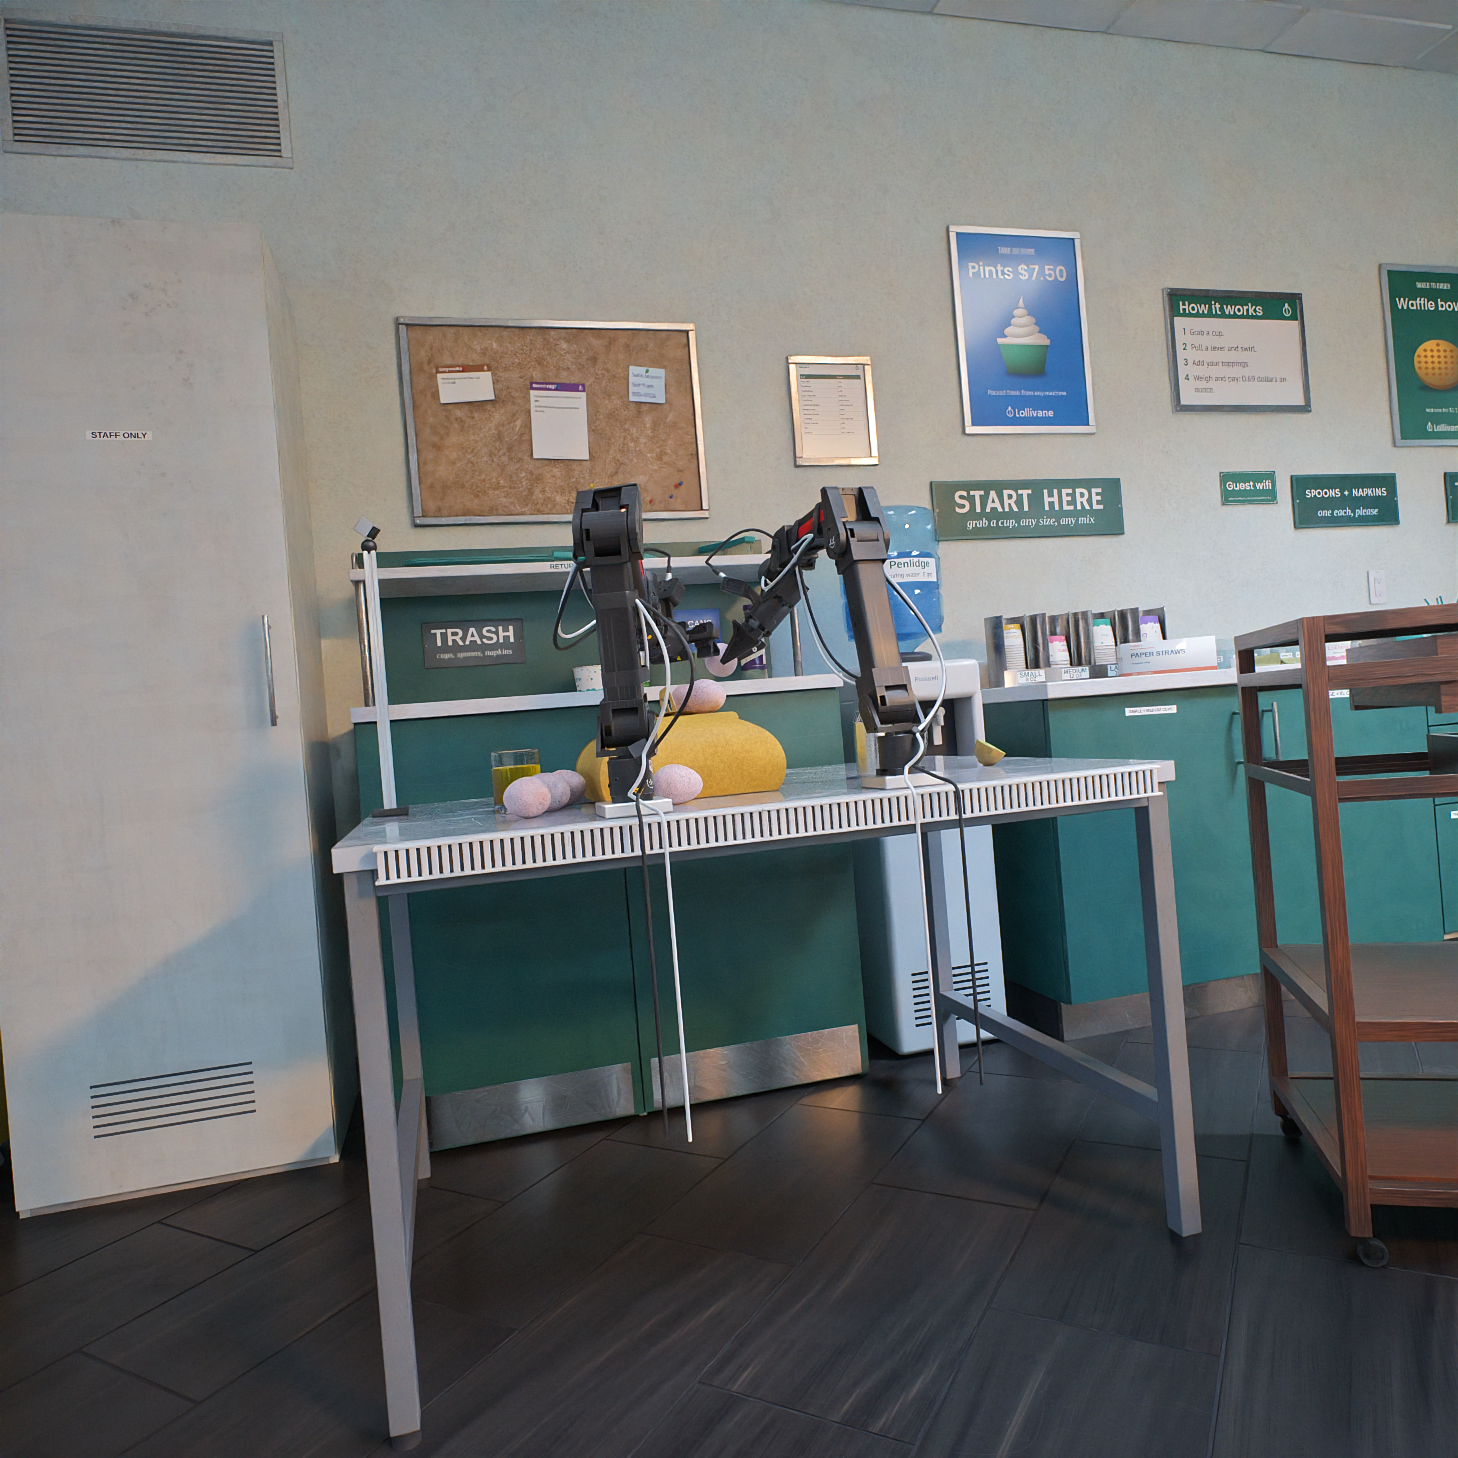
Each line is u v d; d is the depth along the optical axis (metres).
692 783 1.482
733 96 2.935
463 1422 1.305
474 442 2.711
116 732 2.062
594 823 1.329
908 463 3.056
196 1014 2.090
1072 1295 1.474
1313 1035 2.455
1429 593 3.568
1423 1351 1.290
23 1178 2.004
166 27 2.539
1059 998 2.556
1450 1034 1.439
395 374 2.676
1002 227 3.155
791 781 1.821
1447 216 3.623
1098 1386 1.275
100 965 2.047
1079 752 2.528
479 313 2.736
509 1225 1.827
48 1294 1.714
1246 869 2.651
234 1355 1.494
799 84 2.988
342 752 2.624
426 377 2.682
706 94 2.914
